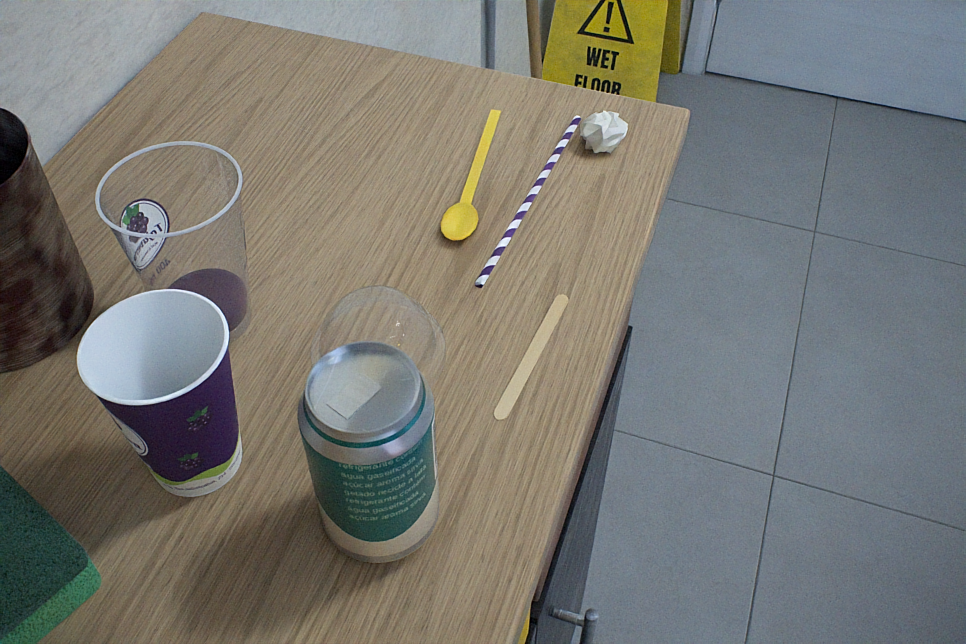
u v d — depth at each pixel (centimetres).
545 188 72.3
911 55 225.3
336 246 68.3
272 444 56.9
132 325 51.5
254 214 70.6
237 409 58.7
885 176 219.7
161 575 51.3
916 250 203.3
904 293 195.0
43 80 74.1
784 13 228.9
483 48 139.4
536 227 69.4
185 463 51.4
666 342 186.7
